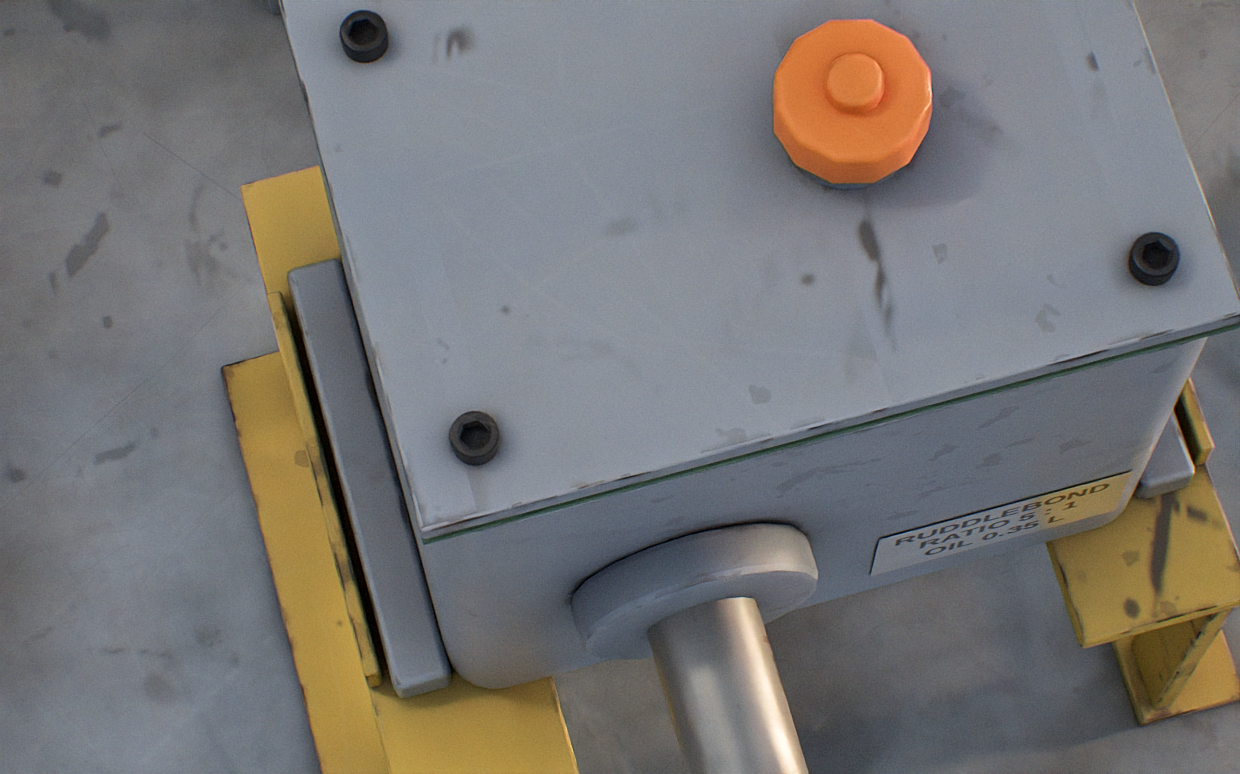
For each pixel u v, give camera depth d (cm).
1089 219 64.9
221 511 91.2
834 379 63.8
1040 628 89.9
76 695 89.4
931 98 65.8
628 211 65.1
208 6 96.4
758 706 68.3
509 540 65.0
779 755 68.0
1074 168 65.3
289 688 89.4
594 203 65.1
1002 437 67.8
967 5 66.5
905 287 64.5
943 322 64.2
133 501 91.3
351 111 65.8
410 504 68.2
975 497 71.6
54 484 91.5
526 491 63.1
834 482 67.5
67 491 91.4
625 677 89.5
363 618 75.9
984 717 89.0
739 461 64.3
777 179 65.3
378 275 64.6
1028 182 65.2
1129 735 88.8
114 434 91.9
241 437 91.4
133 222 94.1
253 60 95.8
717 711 68.2
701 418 63.6
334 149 65.6
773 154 65.4
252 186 80.9
